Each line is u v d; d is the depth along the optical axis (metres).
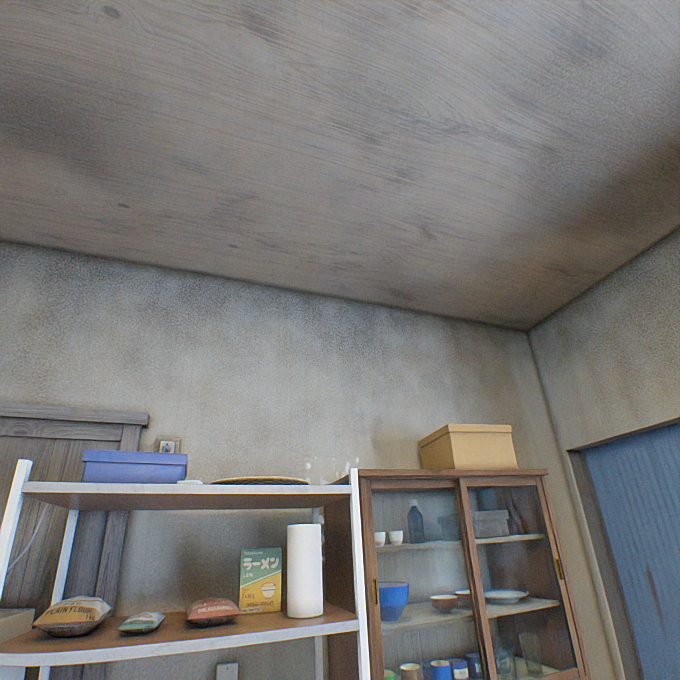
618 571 1.724
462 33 0.882
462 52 0.918
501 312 2.037
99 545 1.114
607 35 0.890
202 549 1.233
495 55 0.926
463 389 1.896
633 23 0.865
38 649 0.688
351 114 1.046
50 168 1.130
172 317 1.508
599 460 1.868
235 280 1.677
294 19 0.842
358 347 1.770
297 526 1.010
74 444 1.192
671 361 1.493
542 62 0.943
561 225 1.469
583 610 1.646
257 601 1.041
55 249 1.437
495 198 1.336
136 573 1.144
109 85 0.938
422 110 1.045
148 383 1.377
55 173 1.147
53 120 1.003
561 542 1.746
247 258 1.554
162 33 0.848
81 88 0.938
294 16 0.837
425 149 1.153
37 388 1.240
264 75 0.944
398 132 1.100
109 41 0.853
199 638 0.764
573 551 1.750
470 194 1.316
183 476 0.981
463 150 1.161
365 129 1.087
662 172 1.257
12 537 0.723
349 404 1.638
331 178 1.232
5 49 0.841
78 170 1.144
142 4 0.798
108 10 0.801
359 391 1.680
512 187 1.295
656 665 1.512
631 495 1.706
